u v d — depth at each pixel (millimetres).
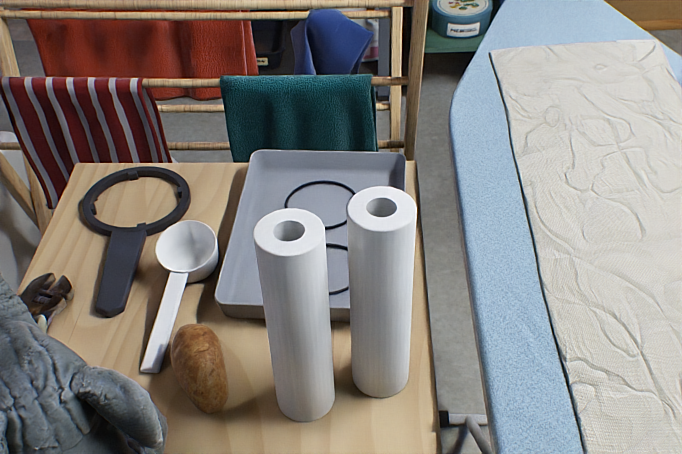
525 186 951
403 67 2838
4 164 1396
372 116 1201
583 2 1289
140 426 627
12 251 1577
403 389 836
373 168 1105
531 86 1109
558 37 1213
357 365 809
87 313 933
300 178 1105
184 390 846
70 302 947
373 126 1214
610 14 1256
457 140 1031
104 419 669
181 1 1047
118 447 667
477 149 1015
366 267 695
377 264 687
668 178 947
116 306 923
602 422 705
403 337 772
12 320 652
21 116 1226
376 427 803
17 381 603
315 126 1210
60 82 1190
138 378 860
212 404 803
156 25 1381
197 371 803
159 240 948
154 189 1102
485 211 924
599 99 1077
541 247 872
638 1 2867
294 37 1410
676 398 722
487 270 852
